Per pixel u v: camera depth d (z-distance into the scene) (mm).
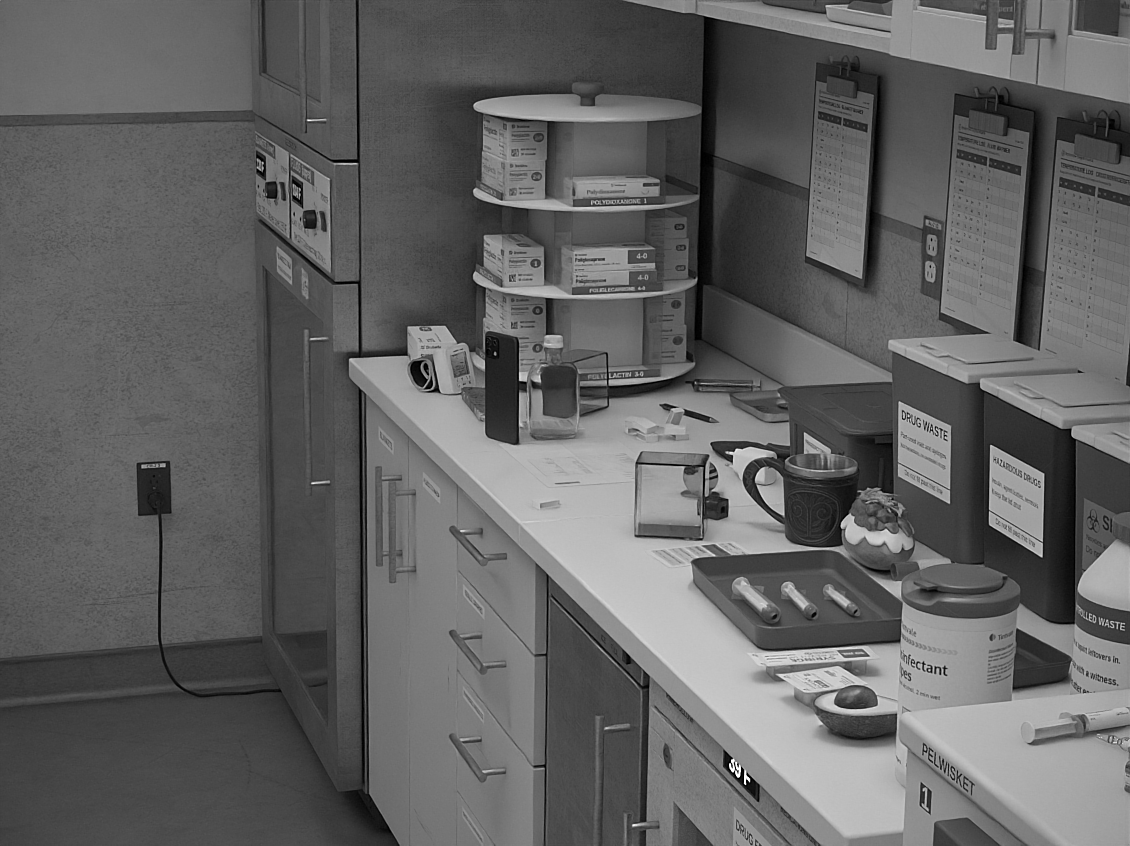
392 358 4083
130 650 5038
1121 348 2896
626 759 2881
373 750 4220
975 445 2899
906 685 2225
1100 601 2278
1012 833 1862
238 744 4789
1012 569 2805
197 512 5019
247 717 4937
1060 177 3023
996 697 2203
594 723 2997
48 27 4699
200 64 4804
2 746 4762
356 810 4470
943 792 1995
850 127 3629
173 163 4834
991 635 2183
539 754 3227
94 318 4859
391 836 4356
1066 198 3010
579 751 3067
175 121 4813
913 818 2055
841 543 3020
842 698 2363
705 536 3056
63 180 4776
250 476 5036
